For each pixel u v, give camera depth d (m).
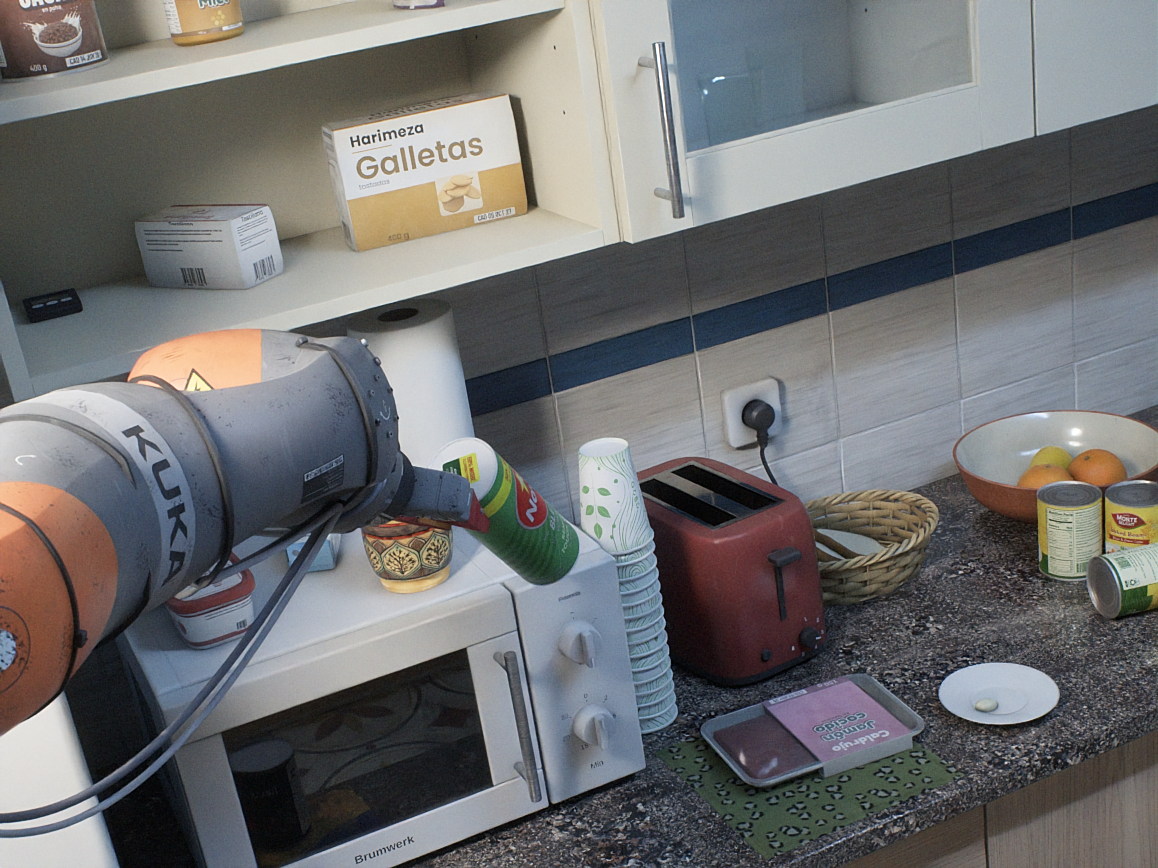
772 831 1.551
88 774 1.126
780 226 2.018
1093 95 1.732
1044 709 1.647
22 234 1.622
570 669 1.581
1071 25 1.691
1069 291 2.247
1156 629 1.789
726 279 2.010
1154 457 2.070
